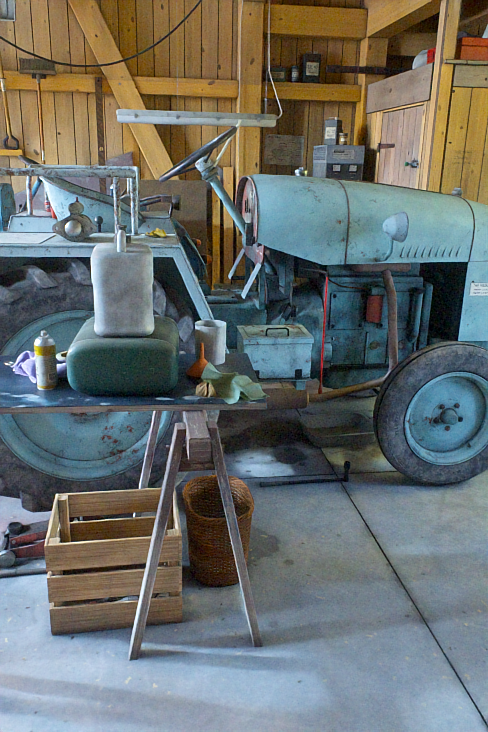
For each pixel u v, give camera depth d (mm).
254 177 3162
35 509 2752
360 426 3909
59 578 2094
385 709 1895
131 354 1957
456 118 4580
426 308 3450
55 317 2534
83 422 2801
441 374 3016
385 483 3237
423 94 4708
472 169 4709
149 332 2001
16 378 2159
